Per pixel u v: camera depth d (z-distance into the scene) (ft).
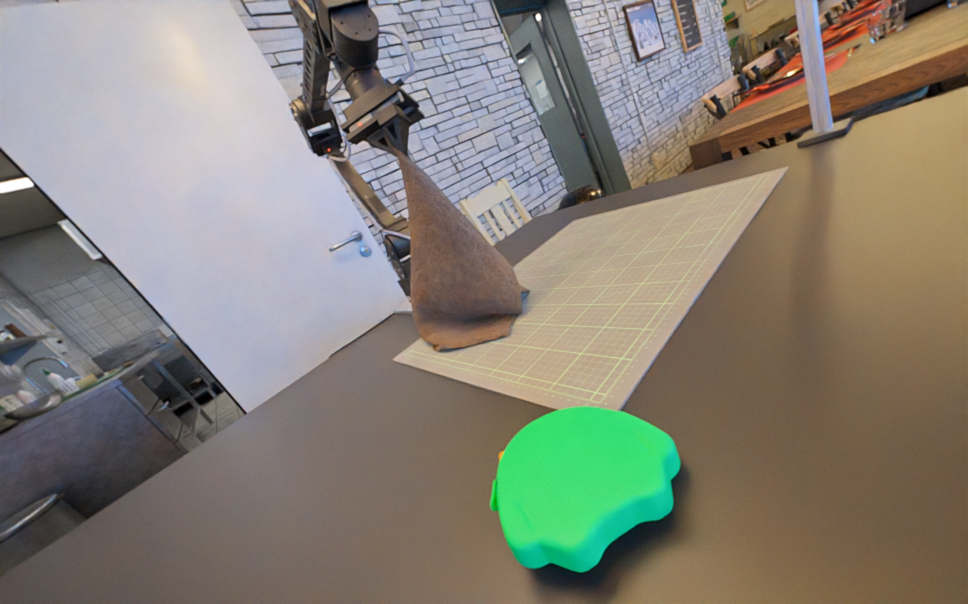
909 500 0.569
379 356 2.316
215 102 4.581
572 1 10.025
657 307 1.324
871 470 0.619
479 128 7.824
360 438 1.486
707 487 0.700
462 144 7.522
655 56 12.692
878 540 0.545
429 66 7.133
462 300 1.838
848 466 0.636
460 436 1.195
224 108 4.624
